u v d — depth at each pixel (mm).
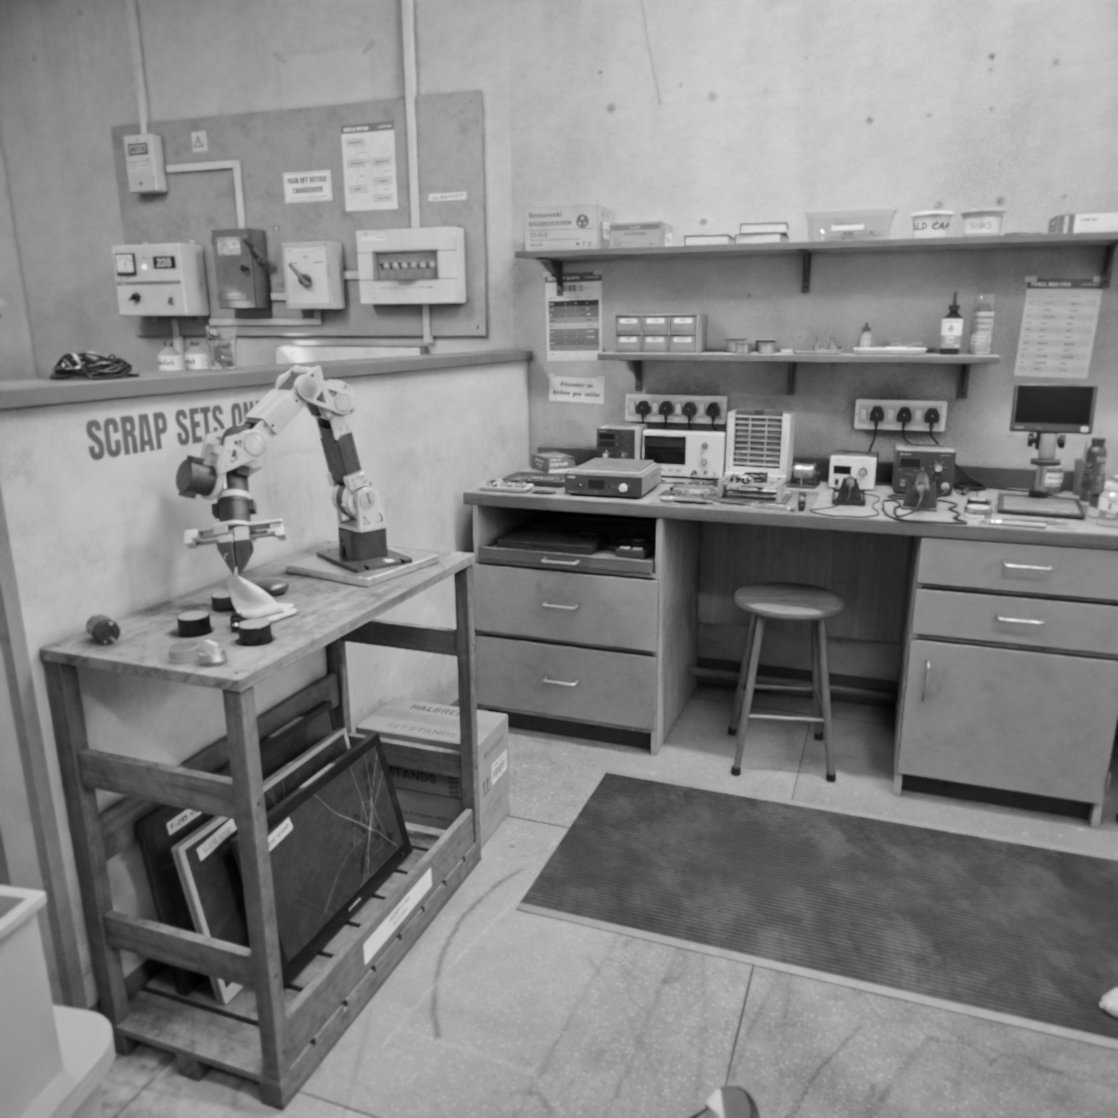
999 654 2228
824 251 2632
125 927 1486
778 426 2711
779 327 2800
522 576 2636
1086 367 2540
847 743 2724
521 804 2383
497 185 3000
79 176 3577
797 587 2582
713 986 1725
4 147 3671
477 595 2705
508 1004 1681
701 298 2860
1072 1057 1555
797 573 2908
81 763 1425
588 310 2995
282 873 1671
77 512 1432
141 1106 1464
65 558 1418
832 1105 1461
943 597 2241
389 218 3141
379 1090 1493
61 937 1472
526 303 3065
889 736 2770
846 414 2794
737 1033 1610
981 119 2484
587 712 2672
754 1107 894
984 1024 1629
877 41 2524
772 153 2687
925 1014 1653
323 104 3144
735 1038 1598
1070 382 2563
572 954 1814
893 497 2506
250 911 1365
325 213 3222
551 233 2784
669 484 2751
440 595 2644
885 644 2925
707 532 2979
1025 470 2641
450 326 3161
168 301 3382
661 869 2094
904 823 2282
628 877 2064
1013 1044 1584
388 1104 1466
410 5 2932
